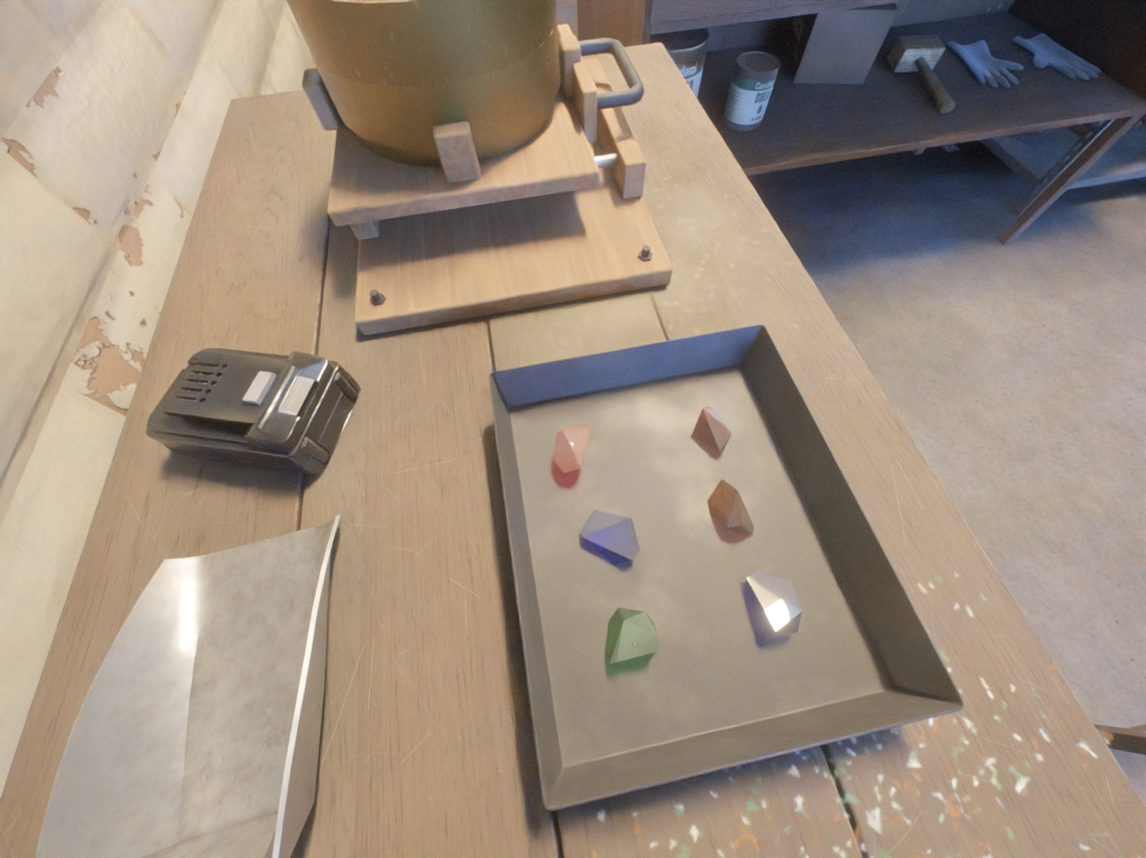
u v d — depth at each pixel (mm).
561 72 385
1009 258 1505
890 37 1355
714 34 1313
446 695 236
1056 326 1363
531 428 306
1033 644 239
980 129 1115
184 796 218
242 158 479
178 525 285
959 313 1399
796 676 232
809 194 1696
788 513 273
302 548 274
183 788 219
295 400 273
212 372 282
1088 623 976
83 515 297
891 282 1470
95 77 371
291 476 299
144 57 430
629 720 225
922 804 209
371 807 214
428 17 265
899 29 1378
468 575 265
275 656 246
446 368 338
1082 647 954
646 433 302
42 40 334
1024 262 1494
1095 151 1252
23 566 260
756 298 362
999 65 1245
